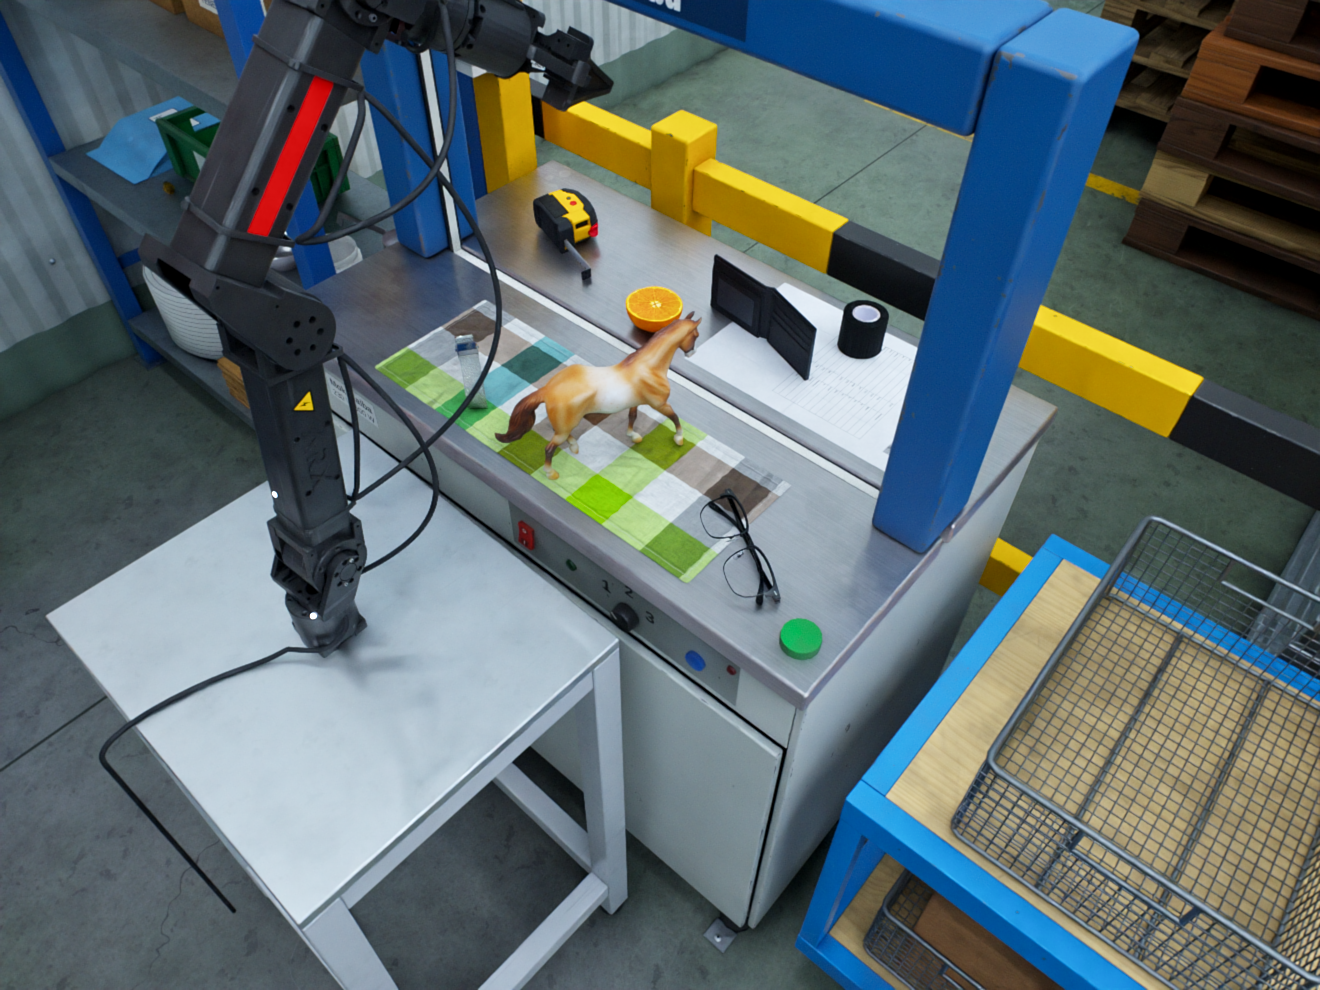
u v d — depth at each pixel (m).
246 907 1.528
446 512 1.103
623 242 1.369
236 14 1.163
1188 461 2.225
